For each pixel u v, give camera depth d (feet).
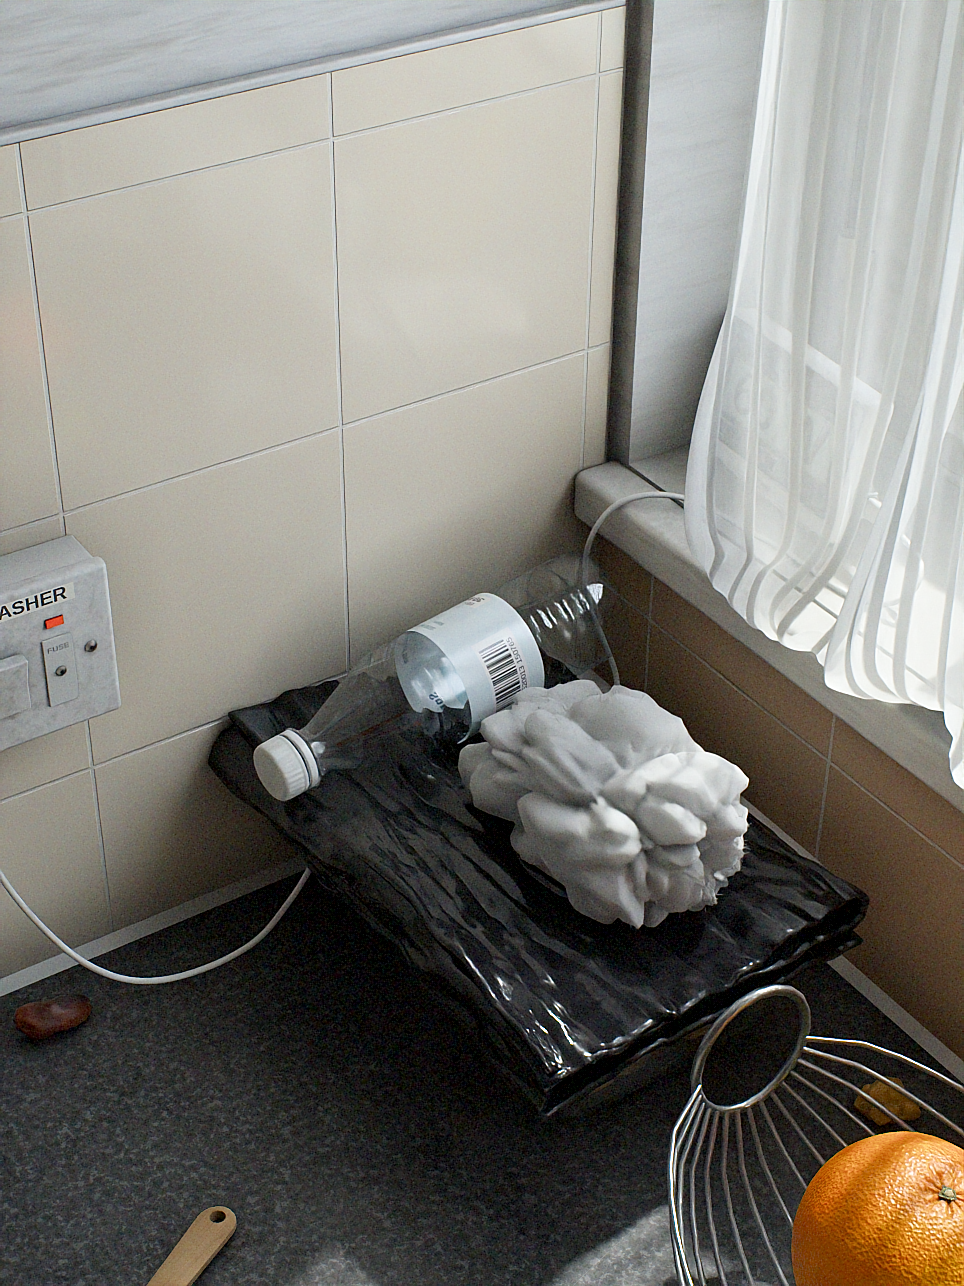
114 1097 3.591
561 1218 3.397
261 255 3.346
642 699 3.526
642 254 3.739
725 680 3.888
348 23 3.260
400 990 3.800
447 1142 3.520
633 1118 3.566
